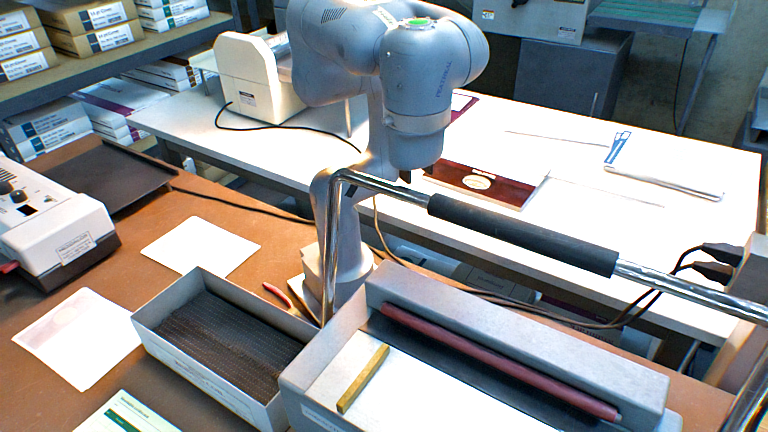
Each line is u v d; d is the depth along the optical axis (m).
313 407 0.597
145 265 1.085
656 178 1.249
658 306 0.943
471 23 0.523
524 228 0.501
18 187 1.106
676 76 3.072
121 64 2.056
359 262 0.931
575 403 0.544
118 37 2.137
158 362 0.880
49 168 1.430
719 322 0.908
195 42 2.322
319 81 0.686
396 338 0.656
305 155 1.440
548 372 0.569
